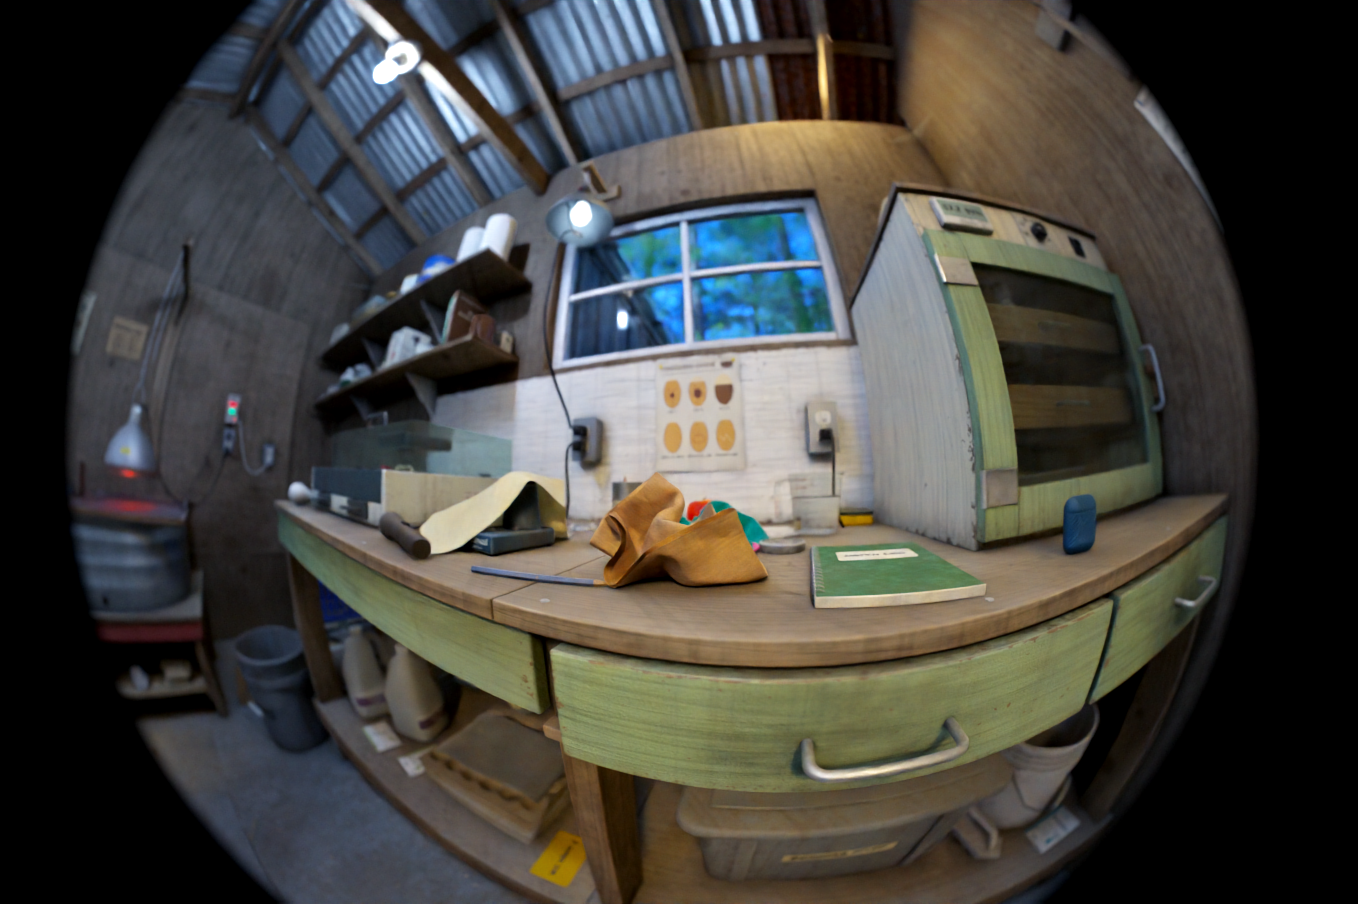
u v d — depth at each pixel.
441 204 1.344
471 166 1.174
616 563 0.274
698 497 0.783
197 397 0.514
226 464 0.702
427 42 0.347
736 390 0.786
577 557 0.397
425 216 1.390
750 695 0.154
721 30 0.615
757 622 0.191
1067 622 0.090
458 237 1.280
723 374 0.800
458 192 1.298
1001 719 0.093
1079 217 0.208
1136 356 0.139
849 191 0.766
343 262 1.345
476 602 0.225
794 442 0.735
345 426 1.417
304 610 0.495
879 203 0.734
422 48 0.348
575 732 0.179
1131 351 0.148
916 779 0.211
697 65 0.780
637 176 0.998
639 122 1.040
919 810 0.157
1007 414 0.240
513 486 0.428
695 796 0.288
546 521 0.504
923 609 0.160
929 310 0.330
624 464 0.847
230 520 0.691
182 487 0.413
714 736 0.154
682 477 0.800
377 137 0.849
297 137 0.585
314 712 0.436
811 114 0.891
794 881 0.191
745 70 0.766
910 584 0.191
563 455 0.902
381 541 0.353
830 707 0.139
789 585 0.263
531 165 1.010
